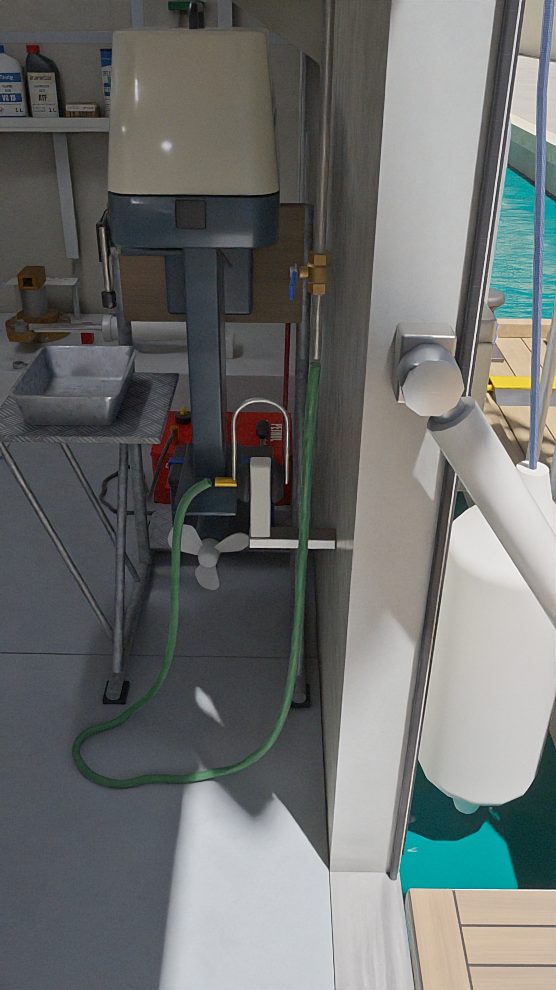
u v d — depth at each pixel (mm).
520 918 1359
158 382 1772
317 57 1741
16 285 3144
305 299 1779
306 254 1729
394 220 859
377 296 902
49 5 2735
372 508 1043
